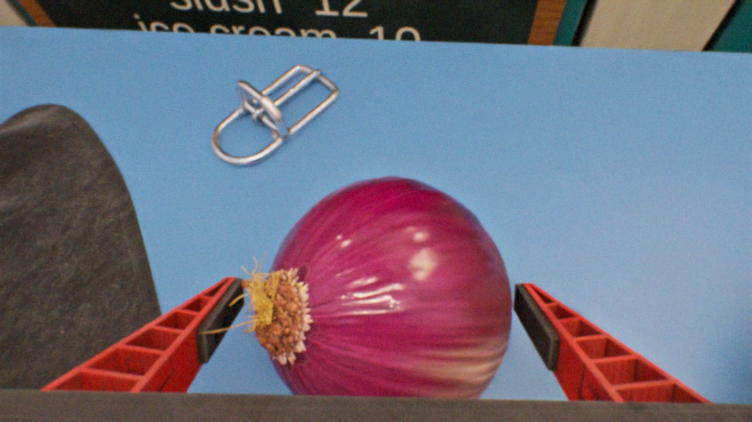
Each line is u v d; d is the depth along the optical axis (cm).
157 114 25.1
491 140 22.9
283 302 11.6
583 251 19.8
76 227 21.7
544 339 11.6
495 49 25.9
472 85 24.7
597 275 19.3
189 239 21.2
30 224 21.8
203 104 25.2
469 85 24.7
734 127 22.4
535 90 24.3
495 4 35.4
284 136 23.1
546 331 11.5
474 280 12.3
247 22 40.1
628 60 24.9
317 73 24.9
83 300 19.9
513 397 17.2
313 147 23.4
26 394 5.6
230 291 13.3
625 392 8.9
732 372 17.2
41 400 5.5
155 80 26.3
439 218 12.9
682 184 21.1
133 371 10.1
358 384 11.6
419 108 24.2
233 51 27.1
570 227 20.4
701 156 21.8
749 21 34.9
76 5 41.1
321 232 12.7
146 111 25.2
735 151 21.8
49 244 21.3
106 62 27.3
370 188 13.9
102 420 5.2
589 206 20.8
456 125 23.5
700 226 20.1
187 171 23.1
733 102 23.2
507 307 13.1
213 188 22.5
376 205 13.0
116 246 21.1
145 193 22.6
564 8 36.1
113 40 28.2
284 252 13.3
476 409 5.5
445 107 24.1
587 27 37.3
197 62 26.8
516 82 24.6
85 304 19.8
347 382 11.6
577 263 19.6
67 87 26.5
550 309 12.6
